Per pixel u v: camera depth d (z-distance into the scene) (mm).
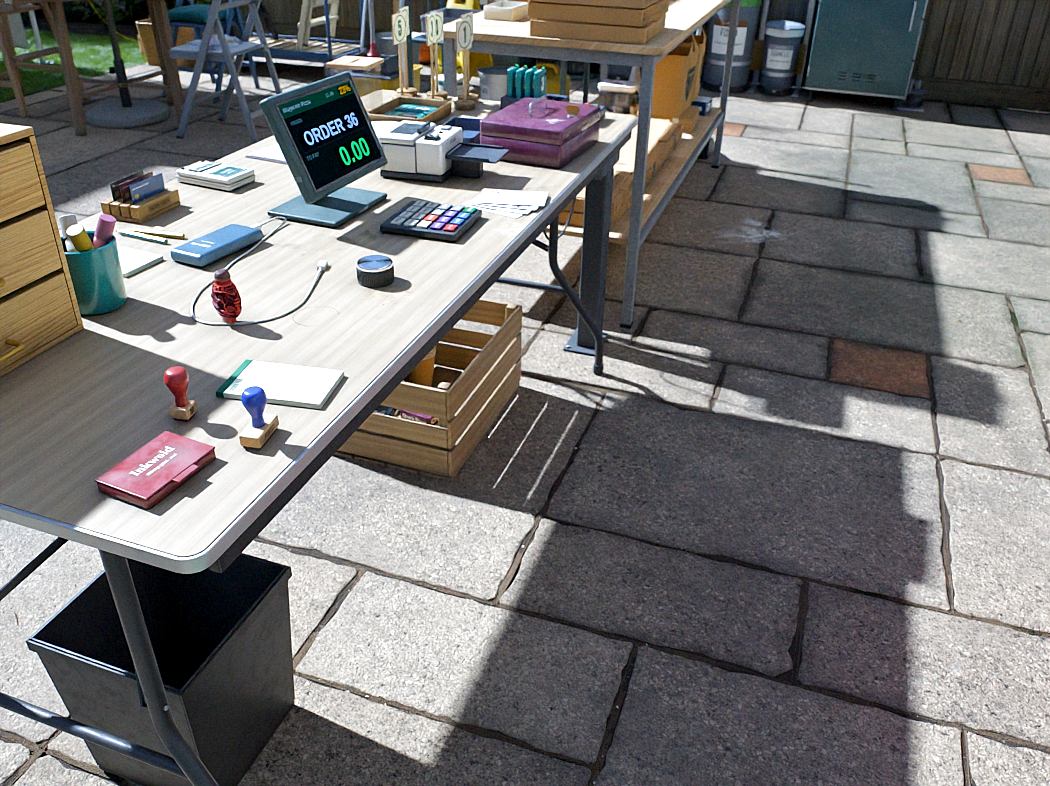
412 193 1686
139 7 7992
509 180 1767
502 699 1587
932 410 2478
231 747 1371
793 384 2581
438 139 1714
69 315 1150
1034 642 1725
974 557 1940
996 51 5627
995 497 2130
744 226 3712
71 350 1128
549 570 1882
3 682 1588
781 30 5662
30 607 1751
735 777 1457
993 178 4407
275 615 1411
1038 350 2801
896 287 3202
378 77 4662
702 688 1617
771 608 1796
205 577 1488
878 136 5052
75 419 990
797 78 6063
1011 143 5018
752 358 2712
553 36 2479
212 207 1600
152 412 1006
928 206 4000
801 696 1604
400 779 1442
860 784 1448
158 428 978
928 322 2958
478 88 5883
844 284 3215
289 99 1445
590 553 1931
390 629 1727
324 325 1202
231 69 4444
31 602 1763
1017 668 1667
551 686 1614
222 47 4398
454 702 1579
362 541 1948
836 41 5483
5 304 1051
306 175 1454
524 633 1726
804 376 2628
